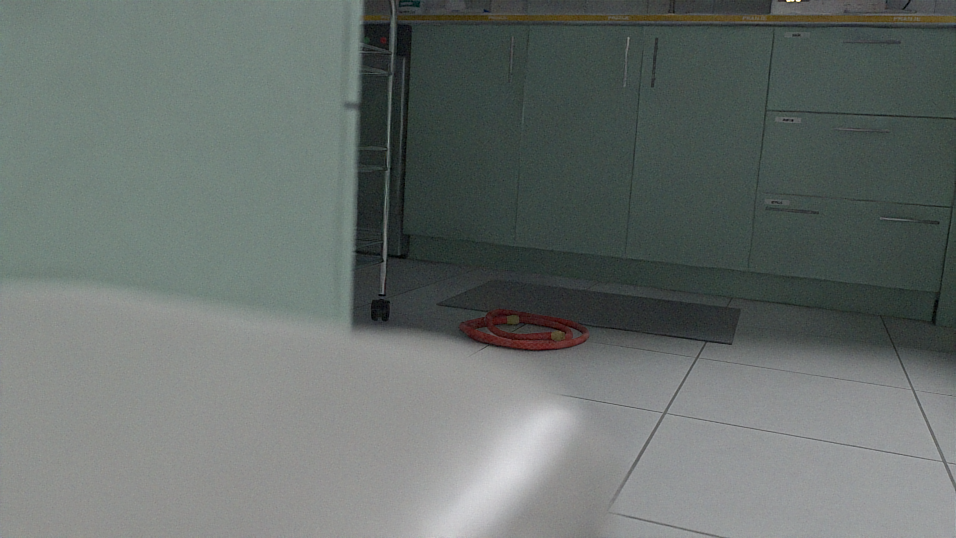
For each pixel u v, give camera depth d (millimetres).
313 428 137
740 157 2582
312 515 111
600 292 2618
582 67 2739
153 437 123
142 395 141
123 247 353
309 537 106
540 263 2942
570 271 2903
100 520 100
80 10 319
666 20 2579
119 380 149
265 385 151
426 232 3033
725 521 1050
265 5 423
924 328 2382
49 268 319
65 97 317
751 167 2573
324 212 497
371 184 3059
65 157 320
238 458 122
